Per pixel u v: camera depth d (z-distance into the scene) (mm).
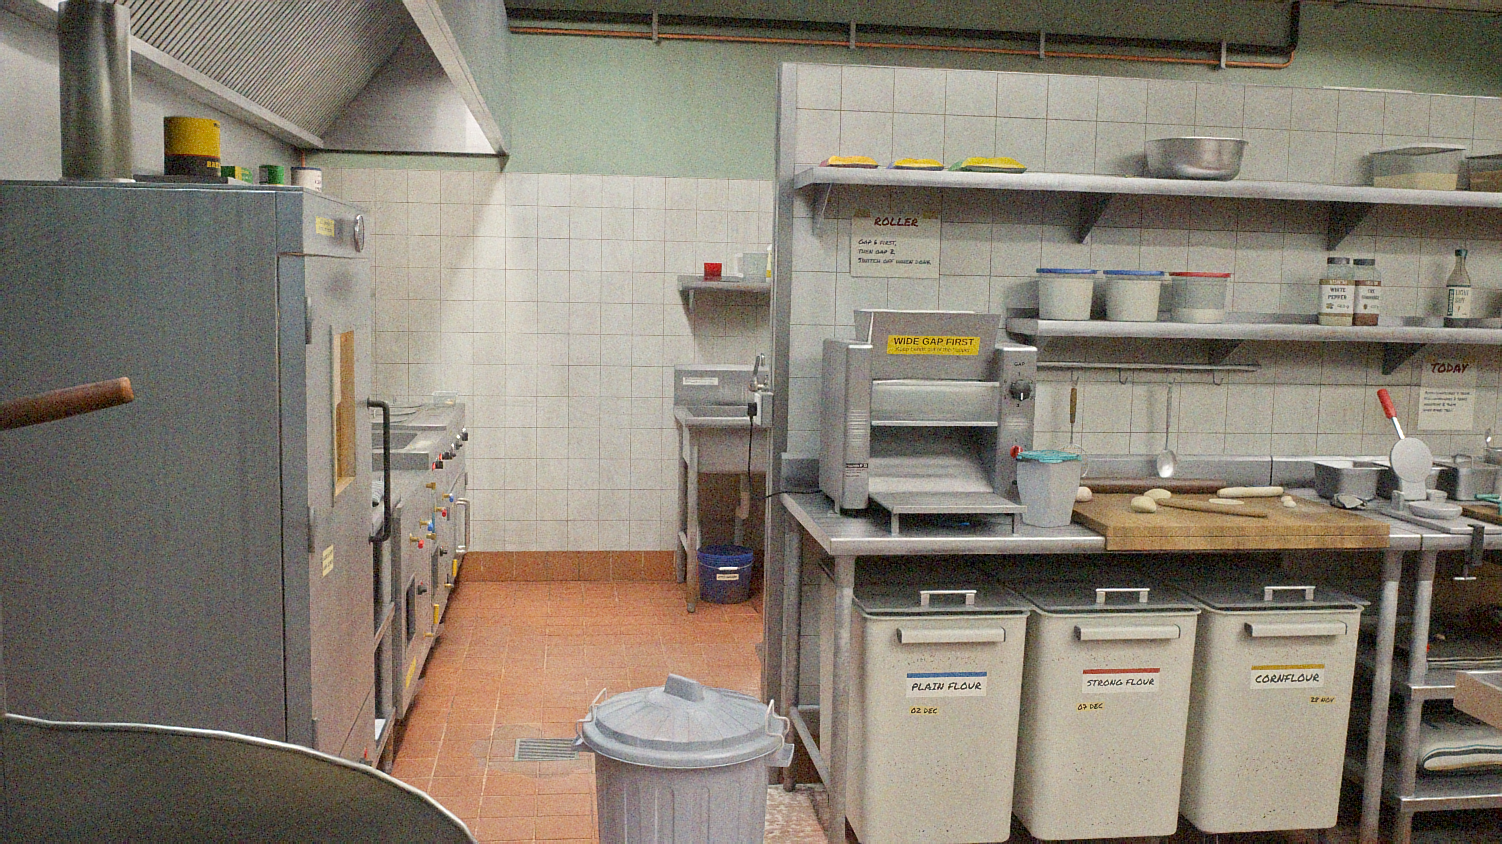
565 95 6256
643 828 2808
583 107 6273
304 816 1350
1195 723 3383
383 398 6305
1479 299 4053
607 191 6331
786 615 3882
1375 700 3347
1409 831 3393
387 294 6254
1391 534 3269
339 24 5005
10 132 2940
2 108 2895
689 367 6422
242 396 2477
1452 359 4058
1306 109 3913
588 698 4708
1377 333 3732
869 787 3217
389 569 3874
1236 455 3982
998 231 3834
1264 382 3992
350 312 2990
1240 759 3328
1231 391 3981
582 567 6519
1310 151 3929
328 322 2717
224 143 4793
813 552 3871
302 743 2568
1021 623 3209
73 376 2433
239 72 4425
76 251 2410
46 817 1316
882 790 3215
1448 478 3844
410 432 5277
